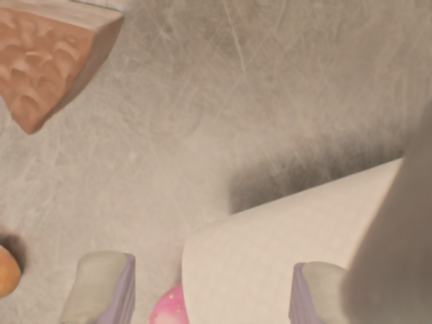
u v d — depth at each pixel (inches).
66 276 23.54
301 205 17.95
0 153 22.55
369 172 17.96
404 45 18.95
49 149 22.14
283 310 16.86
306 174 20.70
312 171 20.63
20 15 18.17
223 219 19.38
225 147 20.94
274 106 20.24
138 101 21.03
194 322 17.60
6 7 18.29
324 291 6.68
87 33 17.94
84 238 22.92
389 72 19.27
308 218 17.44
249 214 18.81
